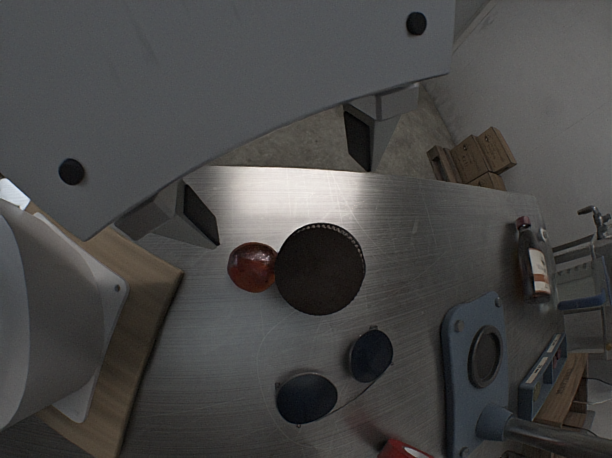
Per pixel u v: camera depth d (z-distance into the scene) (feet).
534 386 0.623
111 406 0.271
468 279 0.801
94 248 0.389
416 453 0.407
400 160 5.358
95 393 0.266
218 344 0.461
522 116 4.302
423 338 0.639
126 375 0.320
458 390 0.556
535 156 4.134
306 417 0.423
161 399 0.356
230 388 0.427
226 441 0.363
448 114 6.955
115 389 0.294
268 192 0.649
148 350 0.371
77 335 0.235
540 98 3.639
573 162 3.105
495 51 4.530
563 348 0.888
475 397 0.563
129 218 0.176
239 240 0.572
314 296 0.404
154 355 0.395
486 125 5.535
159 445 0.296
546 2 2.369
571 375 0.693
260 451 0.375
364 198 0.756
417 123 6.393
